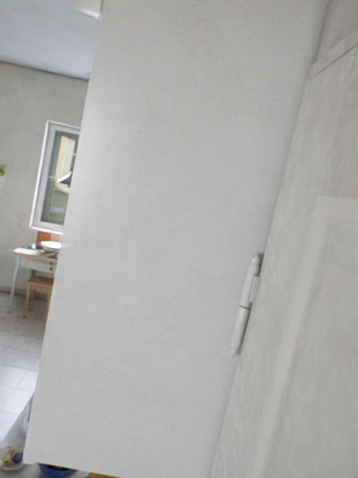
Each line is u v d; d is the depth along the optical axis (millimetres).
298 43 572
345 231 346
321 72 475
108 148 588
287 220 486
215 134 587
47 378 634
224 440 565
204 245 609
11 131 5141
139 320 623
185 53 572
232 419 546
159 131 586
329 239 371
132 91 578
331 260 350
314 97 482
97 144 587
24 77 5056
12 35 3752
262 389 448
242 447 476
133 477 659
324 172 399
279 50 573
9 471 1321
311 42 572
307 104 504
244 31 569
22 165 5200
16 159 5188
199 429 649
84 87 5082
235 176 596
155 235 606
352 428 264
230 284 618
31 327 4523
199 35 569
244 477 447
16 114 5114
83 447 650
